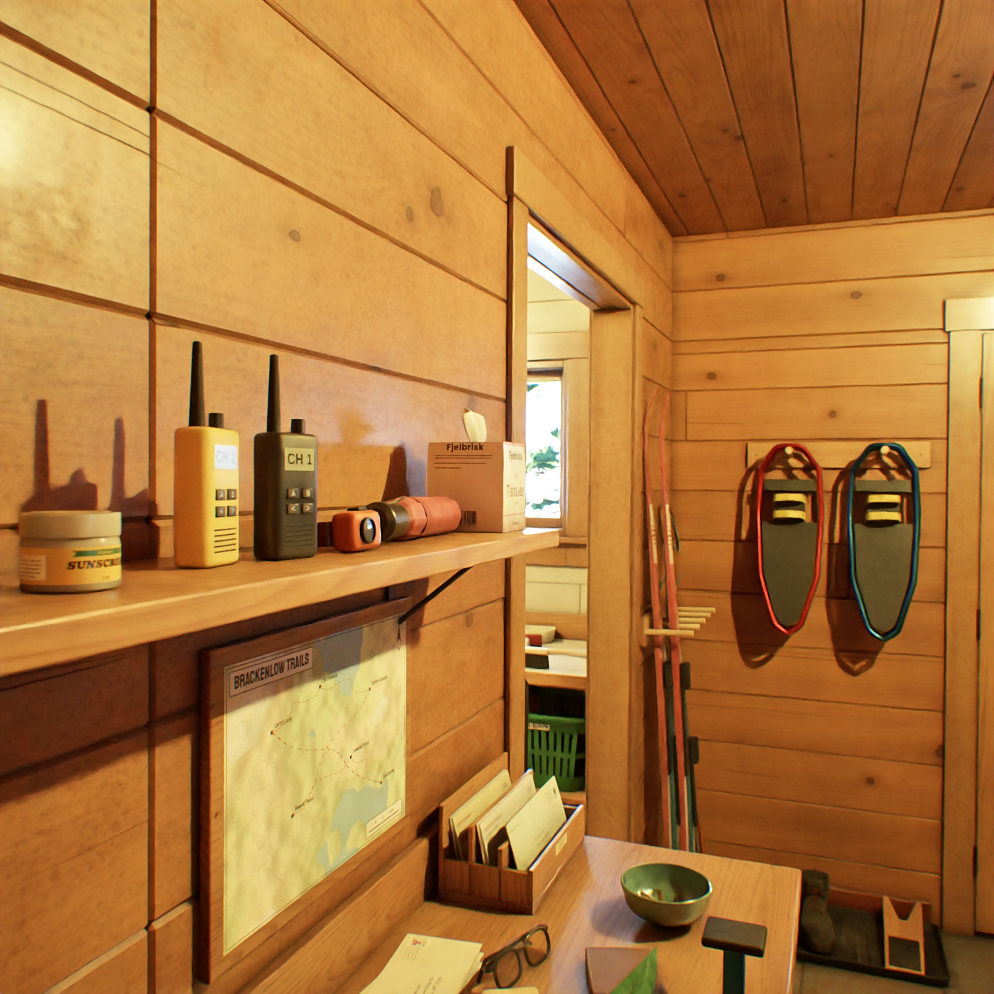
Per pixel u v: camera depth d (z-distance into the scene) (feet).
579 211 6.984
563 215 6.350
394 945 3.913
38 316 2.271
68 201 2.353
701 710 10.874
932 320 9.917
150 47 2.647
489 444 3.966
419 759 4.387
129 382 2.565
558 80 6.432
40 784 2.292
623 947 3.795
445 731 4.687
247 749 3.014
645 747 9.677
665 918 3.967
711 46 6.107
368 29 3.836
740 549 10.686
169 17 2.702
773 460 10.476
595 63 6.368
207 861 2.846
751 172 8.621
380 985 3.567
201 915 2.857
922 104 7.024
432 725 4.534
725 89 6.778
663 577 10.584
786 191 9.161
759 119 7.337
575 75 6.560
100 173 2.454
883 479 10.112
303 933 3.438
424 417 4.405
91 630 1.596
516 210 5.472
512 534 3.876
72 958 2.394
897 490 9.722
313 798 3.401
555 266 7.097
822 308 10.331
